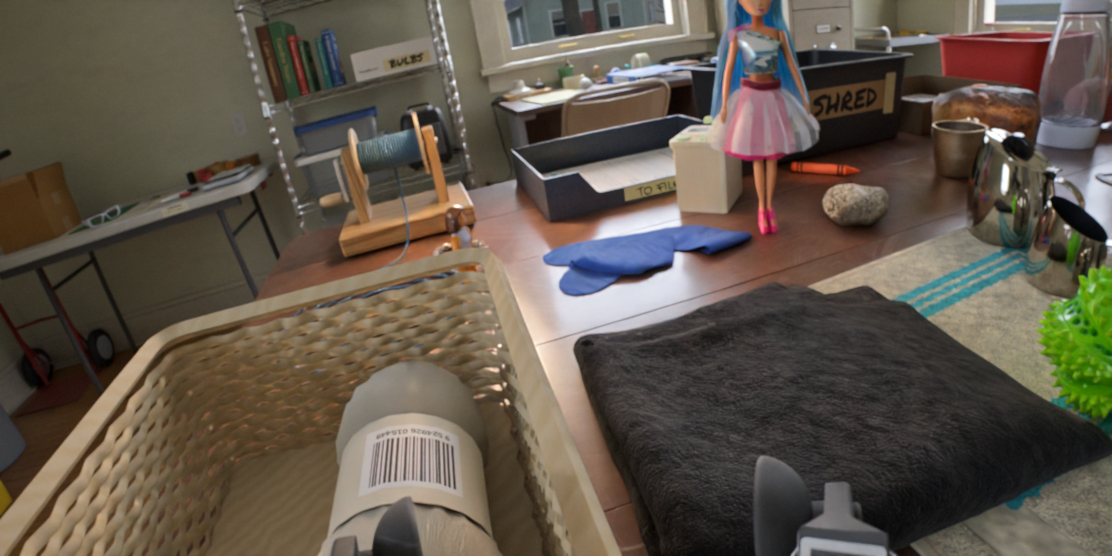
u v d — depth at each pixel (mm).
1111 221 459
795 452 256
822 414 273
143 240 2293
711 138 630
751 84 515
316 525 299
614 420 296
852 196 543
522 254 646
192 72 2097
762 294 411
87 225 1799
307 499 320
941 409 253
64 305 2272
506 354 303
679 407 304
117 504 232
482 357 380
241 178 1853
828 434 259
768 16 508
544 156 953
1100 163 610
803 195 672
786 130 526
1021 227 428
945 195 596
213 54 2097
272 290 686
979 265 427
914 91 1121
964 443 230
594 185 831
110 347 2302
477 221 794
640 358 349
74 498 207
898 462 230
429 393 272
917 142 818
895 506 214
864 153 801
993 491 215
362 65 1911
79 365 2347
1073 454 218
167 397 310
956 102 733
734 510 224
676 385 324
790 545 113
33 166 2008
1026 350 316
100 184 2138
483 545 202
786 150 531
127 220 1698
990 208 446
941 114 762
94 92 1989
